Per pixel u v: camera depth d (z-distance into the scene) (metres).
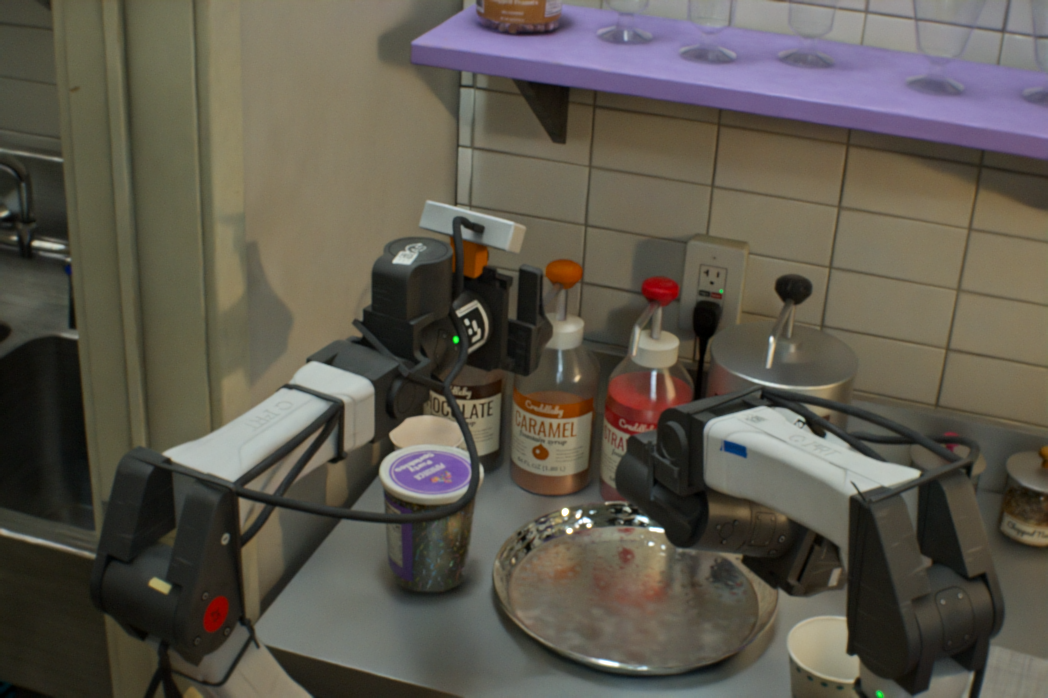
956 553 1.012
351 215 1.638
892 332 1.844
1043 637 1.585
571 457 1.770
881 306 1.835
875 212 1.791
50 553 1.639
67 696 1.807
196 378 1.376
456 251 1.247
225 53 1.264
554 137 1.838
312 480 1.669
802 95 1.499
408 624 1.553
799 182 1.803
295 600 1.578
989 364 1.822
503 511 1.756
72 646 1.761
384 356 1.210
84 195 1.331
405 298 1.215
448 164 1.907
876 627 0.999
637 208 1.882
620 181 1.874
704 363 1.942
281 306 1.509
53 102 2.087
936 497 1.019
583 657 1.477
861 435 1.233
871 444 1.877
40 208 2.117
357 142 1.616
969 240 1.767
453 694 1.458
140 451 1.052
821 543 1.268
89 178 1.322
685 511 1.213
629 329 1.954
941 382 1.853
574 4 1.799
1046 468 1.722
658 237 1.891
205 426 1.396
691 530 1.207
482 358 1.362
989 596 1.010
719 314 1.853
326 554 1.657
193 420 1.397
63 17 1.269
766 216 1.834
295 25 1.420
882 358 1.862
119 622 1.064
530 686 1.474
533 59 1.564
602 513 1.732
